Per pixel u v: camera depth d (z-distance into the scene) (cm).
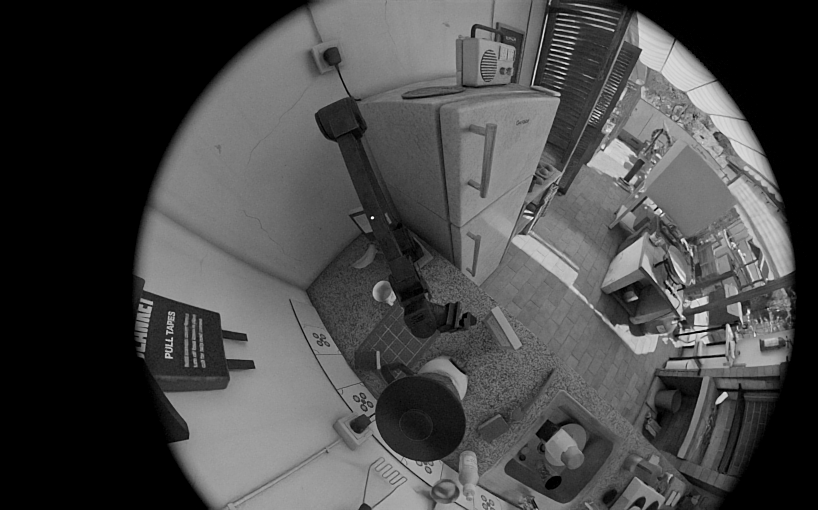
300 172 33.6
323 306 62.9
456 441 19.4
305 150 29.8
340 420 29.1
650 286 139.7
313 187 41.1
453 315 40.5
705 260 123.3
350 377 50.1
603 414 48.5
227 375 11.1
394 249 32.0
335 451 22.7
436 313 40.0
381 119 29.7
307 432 21.0
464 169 33.2
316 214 49.2
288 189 33.8
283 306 42.8
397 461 33.4
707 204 58.9
